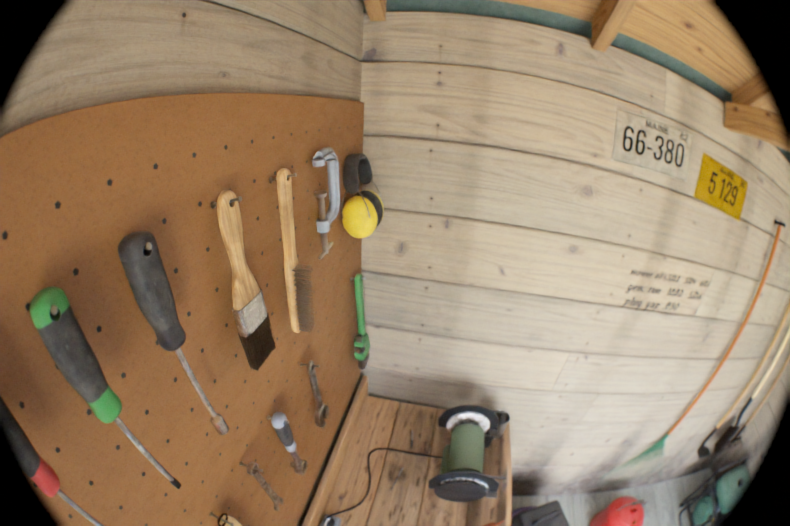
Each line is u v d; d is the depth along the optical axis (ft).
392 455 3.241
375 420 3.698
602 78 1.915
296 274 1.522
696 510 2.685
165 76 0.669
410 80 2.344
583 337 3.061
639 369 3.071
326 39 1.631
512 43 2.000
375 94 2.458
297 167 1.542
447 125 2.461
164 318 0.671
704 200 2.024
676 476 4.105
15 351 0.275
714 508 2.053
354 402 3.491
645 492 4.201
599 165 2.271
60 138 0.356
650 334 2.833
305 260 1.826
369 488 2.816
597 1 1.417
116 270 0.605
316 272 2.016
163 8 0.530
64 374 0.365
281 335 1.628
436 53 2.188
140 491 0.599
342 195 2.283
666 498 3.792
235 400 1.215
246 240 1.216
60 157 0.372
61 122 0.344
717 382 2.830
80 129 0.407
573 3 1.560
